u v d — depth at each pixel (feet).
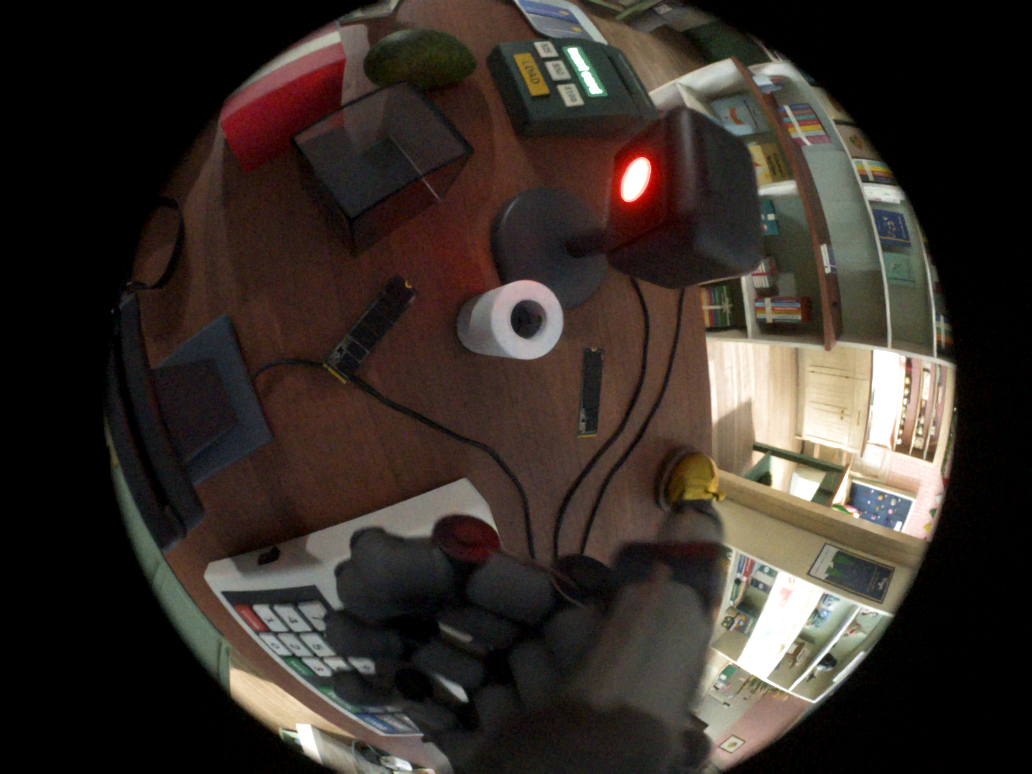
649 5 3.459
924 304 1.623
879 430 6.236
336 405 0.684
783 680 3.637
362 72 0.505
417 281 0.726
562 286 0.825
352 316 0.672
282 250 0.565
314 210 0.580
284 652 0.516
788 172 3.017
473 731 0.181
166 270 0.356
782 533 4.675
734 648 5.475
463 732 0.177
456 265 0.760
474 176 0.735
